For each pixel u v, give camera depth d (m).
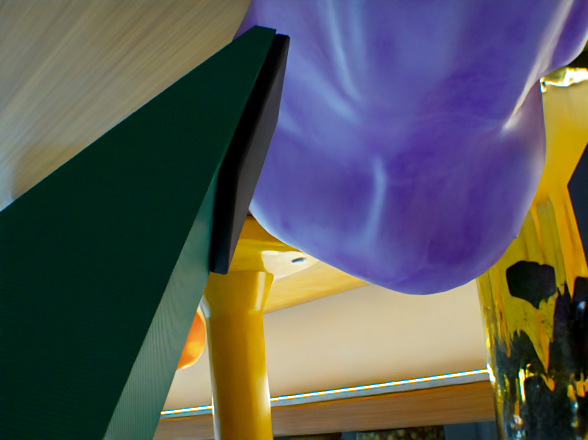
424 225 0.163
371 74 0.121
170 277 0.053
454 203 0.165
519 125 0.163
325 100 0.146
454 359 0.674
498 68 0.123
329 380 0.808
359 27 0.115
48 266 0.052
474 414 0.570
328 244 0.167
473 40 0.115
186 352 0.716
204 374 1.013
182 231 0.057
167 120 0.069
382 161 0.150
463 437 3.857
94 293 0.050
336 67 0.125
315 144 0.160
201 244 0.065
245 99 0.075
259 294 0.523
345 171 0.158
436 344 0.693
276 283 0.700
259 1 0.139
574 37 0.128
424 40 0.115
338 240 0.164
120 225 0.056
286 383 0.868
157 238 0.056
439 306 0.694
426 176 0.156
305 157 0.164
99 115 0.284
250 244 0.443
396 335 0.735
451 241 0.168
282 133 0.165
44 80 0.250
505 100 0.131
